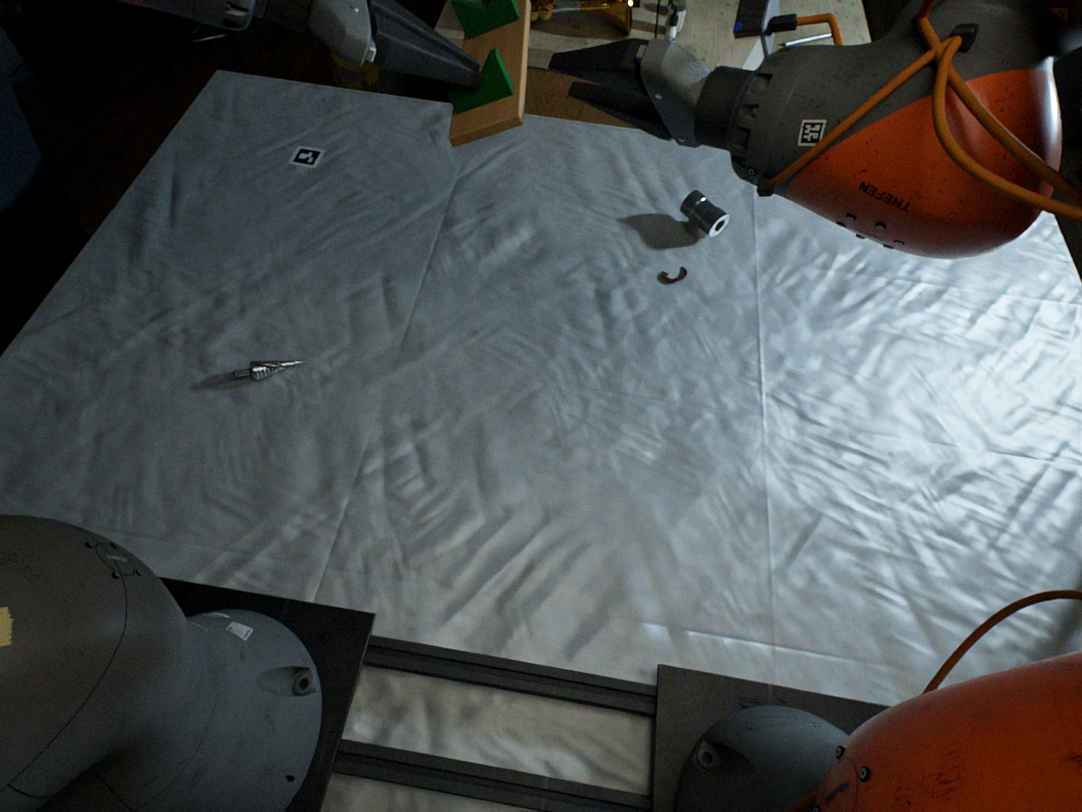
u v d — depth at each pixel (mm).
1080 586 782
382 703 678
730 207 1122
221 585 736
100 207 2109
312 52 2643
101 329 922
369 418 862
